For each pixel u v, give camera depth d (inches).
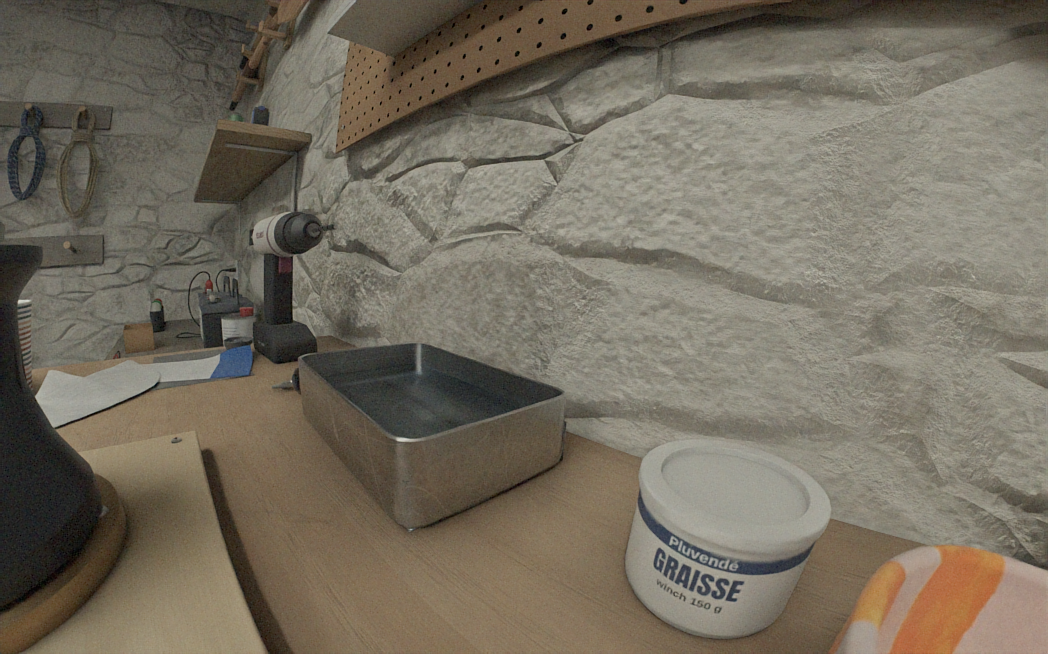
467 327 15.74
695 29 8.28
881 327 6.59
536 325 13.30
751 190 8.23
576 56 10.88
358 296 22.45
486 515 7.84
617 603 5.48
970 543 5.02
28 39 22.42
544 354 13.19
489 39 12.08
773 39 7.04
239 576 4.96
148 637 2.79
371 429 7.19
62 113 30.32
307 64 28.60
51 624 2.16
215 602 3.71
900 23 4.92
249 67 38.13
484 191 14.32
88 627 2.48
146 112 41.29
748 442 8.91
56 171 31.38
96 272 40.94
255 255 44.56
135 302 46.88
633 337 10.92
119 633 2.64
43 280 34.10
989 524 4.75
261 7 46.11
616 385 11.45
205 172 32.55
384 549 6.41
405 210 18.11
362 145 20.96
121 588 3.27
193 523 5.07
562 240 12.20
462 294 15.74
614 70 10.12
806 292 7.69
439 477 7.10
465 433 7.41
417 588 5.57
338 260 24.23
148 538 4.37
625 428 11.37
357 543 6.45
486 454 7.95
